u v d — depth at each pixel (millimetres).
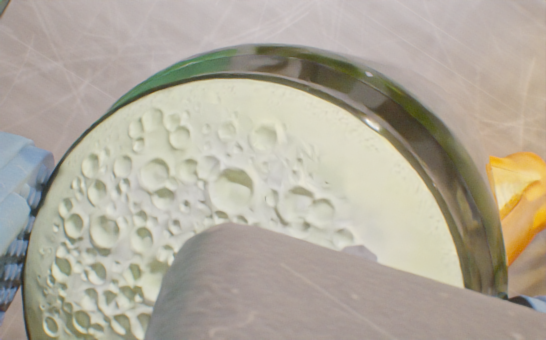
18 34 339
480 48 357
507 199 323
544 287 366
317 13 350
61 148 343
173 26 344
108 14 342
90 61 342
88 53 342
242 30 347
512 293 364
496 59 358
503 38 358
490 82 359
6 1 333
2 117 340
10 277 120
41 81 340
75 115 342
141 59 344
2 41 338
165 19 344
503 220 312
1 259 113
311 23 350
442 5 355
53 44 340
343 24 351
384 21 353
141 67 344
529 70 360
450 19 355
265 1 348
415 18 354
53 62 340
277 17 348
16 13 338
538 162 342
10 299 125
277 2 348
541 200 331
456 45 356
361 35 352
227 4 346
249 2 347
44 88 341
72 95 342
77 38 341
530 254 364
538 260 365
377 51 353
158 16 344
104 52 342
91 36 341
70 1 340
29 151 119
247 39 348
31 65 340
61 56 341
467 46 357
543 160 363
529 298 128
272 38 349
